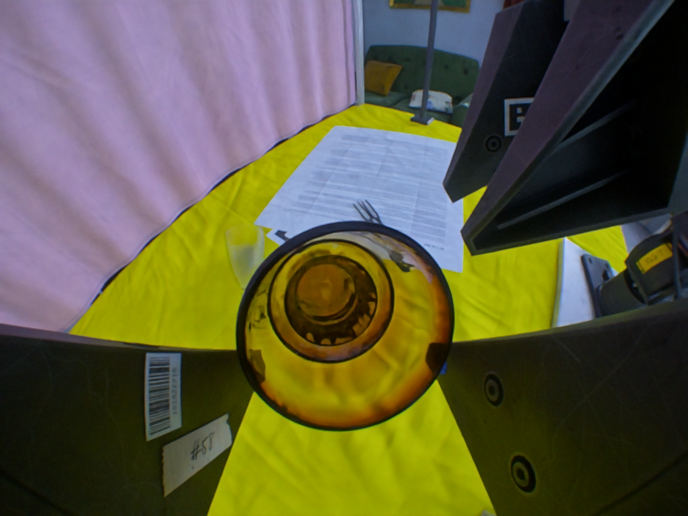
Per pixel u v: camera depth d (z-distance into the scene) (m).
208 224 0.407
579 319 0.229
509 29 0.050
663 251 0.129
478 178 0.098
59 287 0.242
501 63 0.059
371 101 1.702
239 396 0.065
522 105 0.068
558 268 0.301
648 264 0.145
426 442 0.192
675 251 0.111
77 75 0.154
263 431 0.206
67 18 0.108
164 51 0.243
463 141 0.089
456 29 1.333
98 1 0.121
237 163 0.510
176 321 0.289
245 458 0.186
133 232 0.358
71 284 0.265
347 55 0.587
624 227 1.301
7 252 0.152
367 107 0.715
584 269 0.273
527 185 0.060
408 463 0.180
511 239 0.071
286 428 0.209
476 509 0.137
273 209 0.415
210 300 0.309
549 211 0.064
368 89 1.863
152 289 0.324
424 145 0.531
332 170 0.477
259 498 0.159
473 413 0.051
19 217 0.162
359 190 0.430
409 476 0.171
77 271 0.275
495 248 0.075
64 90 0.150
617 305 0.197
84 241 0.273
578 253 0.294
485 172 0.094
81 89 0.168
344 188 0.437
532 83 0.061
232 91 0.387
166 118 0.310
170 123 0.322
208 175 0.461
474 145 0.087
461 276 0.310
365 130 0.592
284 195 0.437
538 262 0.312
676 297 0.111
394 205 0.401
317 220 0.389
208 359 0.052
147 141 0.307
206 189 0.466
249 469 0.179
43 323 0.228
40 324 0.223
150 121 0.288
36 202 0.179
